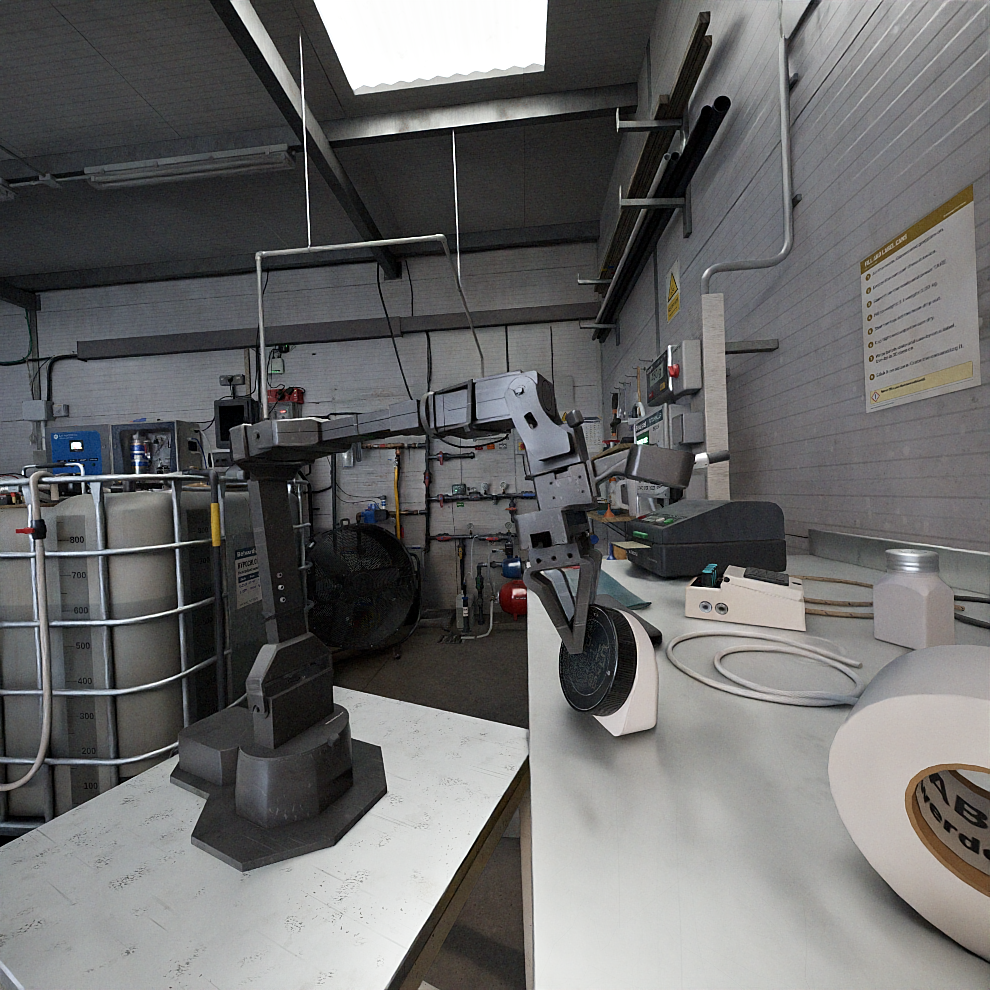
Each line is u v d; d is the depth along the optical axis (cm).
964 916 15.4
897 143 74.4
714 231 144.6
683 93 152.4
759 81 114.8
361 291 370.2
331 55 204.9
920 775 16.2
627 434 275.3
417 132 236.4
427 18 194.6
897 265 75.0
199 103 226.8
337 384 373.8
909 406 74.1
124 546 120.1
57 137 244.0
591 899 18.0
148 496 125.7
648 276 218.4
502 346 360.3
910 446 74.2
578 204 319.6
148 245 348.8
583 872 19.2
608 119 246.8
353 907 37.3
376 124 237.3
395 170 279.0
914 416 73.2
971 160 62.5
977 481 63.4
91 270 378.9
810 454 100.1
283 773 46.0
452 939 100.0
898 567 43.3
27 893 39.9
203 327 383.9
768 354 115.5
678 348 103.3
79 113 229.7
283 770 46.0
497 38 203.9
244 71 210.8
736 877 18.7
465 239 348.8
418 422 40.0
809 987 14.6
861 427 84.7
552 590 33.0
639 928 16.7
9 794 123.8
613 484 292.9
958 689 15.8
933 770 15.9
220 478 144.2
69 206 300.1
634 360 251.5
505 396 35.3
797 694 33.1
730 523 76.7
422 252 353.8
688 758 26.9
